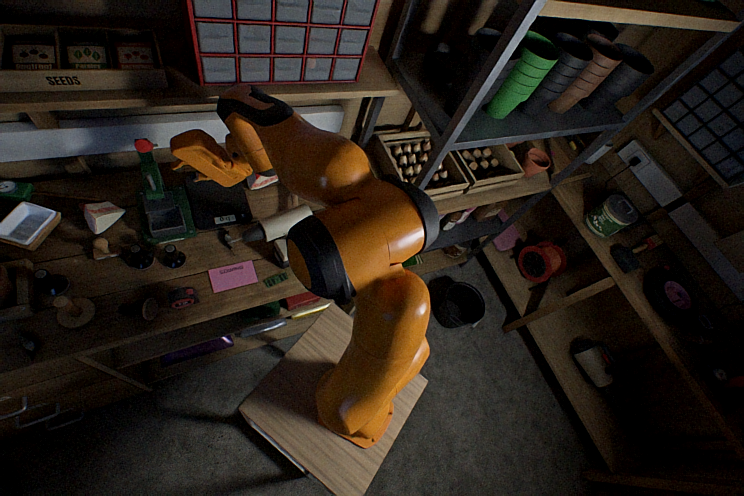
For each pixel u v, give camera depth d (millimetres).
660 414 1989
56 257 935
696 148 1430
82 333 870
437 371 2029
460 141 990
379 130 1490
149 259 985
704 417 1798
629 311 2013
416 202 458
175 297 912
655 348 1897
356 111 1337
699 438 1780
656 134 1671
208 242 1075
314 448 872
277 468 1592
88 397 1302
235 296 1020
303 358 968
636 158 1746
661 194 1713
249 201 1184
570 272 2292
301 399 917
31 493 1336
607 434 1900
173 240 1040
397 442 1787
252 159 705
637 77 1133
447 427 1893
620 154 1835
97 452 1445
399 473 1722
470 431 1918
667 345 1423
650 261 1639
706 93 1365
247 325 1354
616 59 1088
